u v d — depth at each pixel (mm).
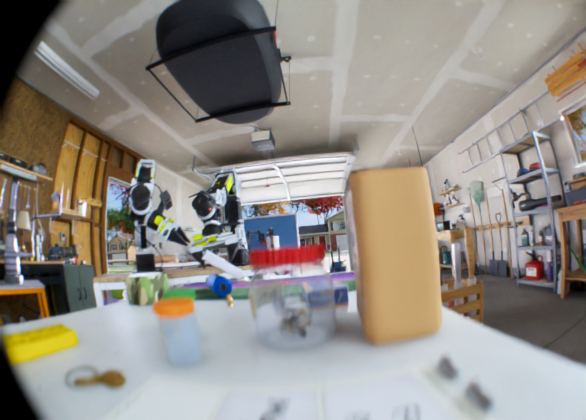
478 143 3409
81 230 1638
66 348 83
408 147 4541
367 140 4099
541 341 997
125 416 54
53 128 880
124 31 746
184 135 2828
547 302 1544
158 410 73
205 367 144
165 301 153
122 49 914
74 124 1273
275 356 175
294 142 3870
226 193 863
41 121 629
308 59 1905
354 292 427
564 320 1086
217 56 1068
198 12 679
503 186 2966
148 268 679
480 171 3507
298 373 145
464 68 1995
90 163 1766
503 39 1365
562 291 1474
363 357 165
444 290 1545
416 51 1817
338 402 106
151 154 3041
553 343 900
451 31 1454
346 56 1912
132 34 834
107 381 74
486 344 140
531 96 1944
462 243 4360
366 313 191
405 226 192
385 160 5284
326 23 1444
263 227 5625
